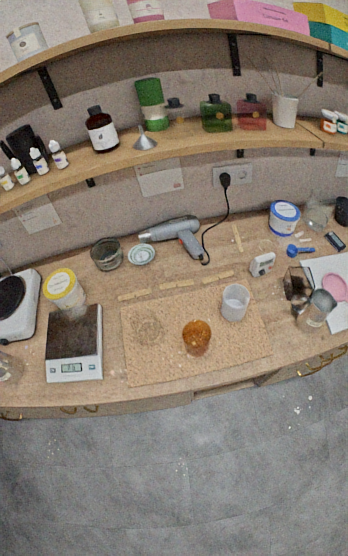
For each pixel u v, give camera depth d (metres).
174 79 0.459
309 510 0.799
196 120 0.537
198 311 0.723
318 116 0.495
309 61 0.320
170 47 0.370
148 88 0.421
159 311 0.752
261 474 1.057
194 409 1.382
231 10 0.182
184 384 0.630
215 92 0.490
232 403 1.342
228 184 0.749
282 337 0.623
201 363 0.643
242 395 1.350
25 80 0.399
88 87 0.461
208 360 0.642
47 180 0.510
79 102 0.497
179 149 0.462
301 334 0.610
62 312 0.788
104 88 0.471
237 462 1.142
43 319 0.845
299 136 0.425
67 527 1.074
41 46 0.256
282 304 0.672
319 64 0.312
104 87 0.468
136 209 0.861
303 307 0.588
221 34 0.318
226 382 0.611
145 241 0.877
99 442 1.389
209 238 0.862
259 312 0.673
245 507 0.965
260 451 1.138
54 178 0.505
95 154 0.524
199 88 0.482
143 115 0.503
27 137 0.472
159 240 0.909
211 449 1.227
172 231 0.845
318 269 0.682
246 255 0.790
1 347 0.827
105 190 0.775
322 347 0.570
